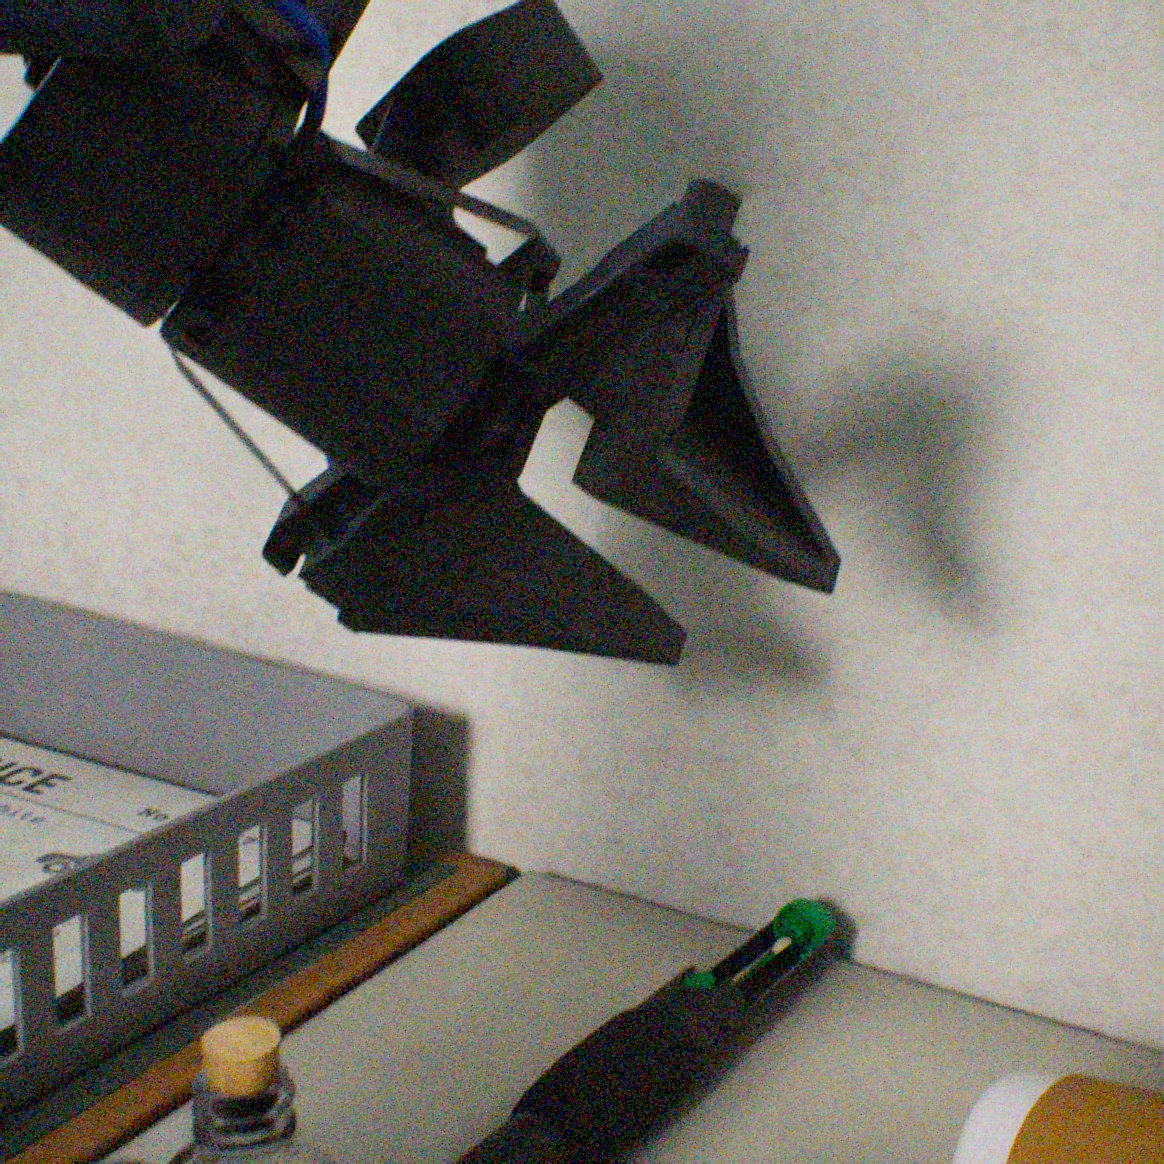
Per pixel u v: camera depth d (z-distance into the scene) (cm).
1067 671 55.1
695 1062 52.0
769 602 59.9
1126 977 56.5
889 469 56.6
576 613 47.0
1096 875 56.2
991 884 58.1
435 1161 50.0
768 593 59.9
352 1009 57.4
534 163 60.7
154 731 71.2
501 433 40.9
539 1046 55.5
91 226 37.7
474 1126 51.6
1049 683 55.5
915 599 57.2
